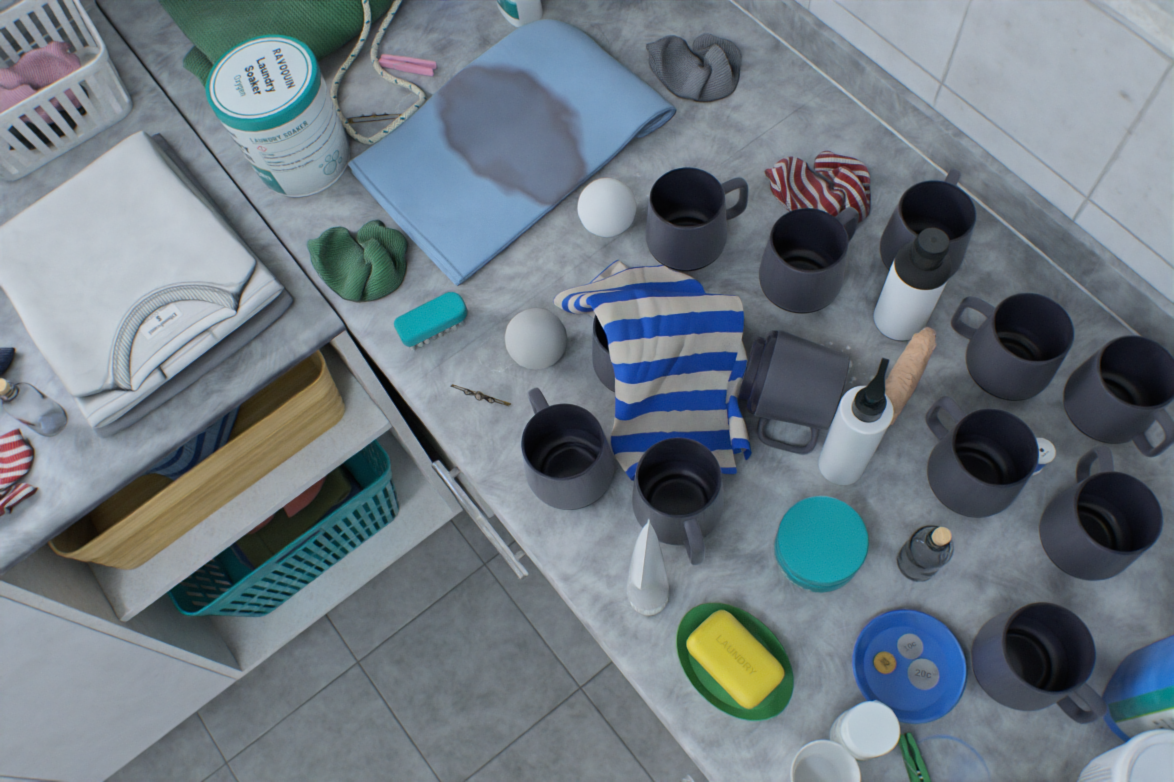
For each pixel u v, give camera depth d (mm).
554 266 1116
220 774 1787
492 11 1283
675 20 1251
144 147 1174
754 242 1108
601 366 997
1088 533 940
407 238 1148
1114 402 904
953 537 956
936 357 1034
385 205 1149
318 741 1798
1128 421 916
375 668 1844
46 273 1120
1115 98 874
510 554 1108
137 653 1421
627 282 1086
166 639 1471
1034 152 1004
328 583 1776
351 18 1246
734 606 928
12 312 1154
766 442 997
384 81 1249
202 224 1116
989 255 1078
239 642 1744
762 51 1219
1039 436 990
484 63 1175
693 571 963
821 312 1066
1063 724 878
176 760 1803
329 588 1772
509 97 1174
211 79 1077
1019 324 1012
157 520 1302
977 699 893
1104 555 852
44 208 1161
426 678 1829
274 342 1106
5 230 1148
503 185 1142
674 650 934
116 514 1403
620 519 991
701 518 903
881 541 960
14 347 1134
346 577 1777
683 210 1113
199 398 1085
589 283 1098
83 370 1052
